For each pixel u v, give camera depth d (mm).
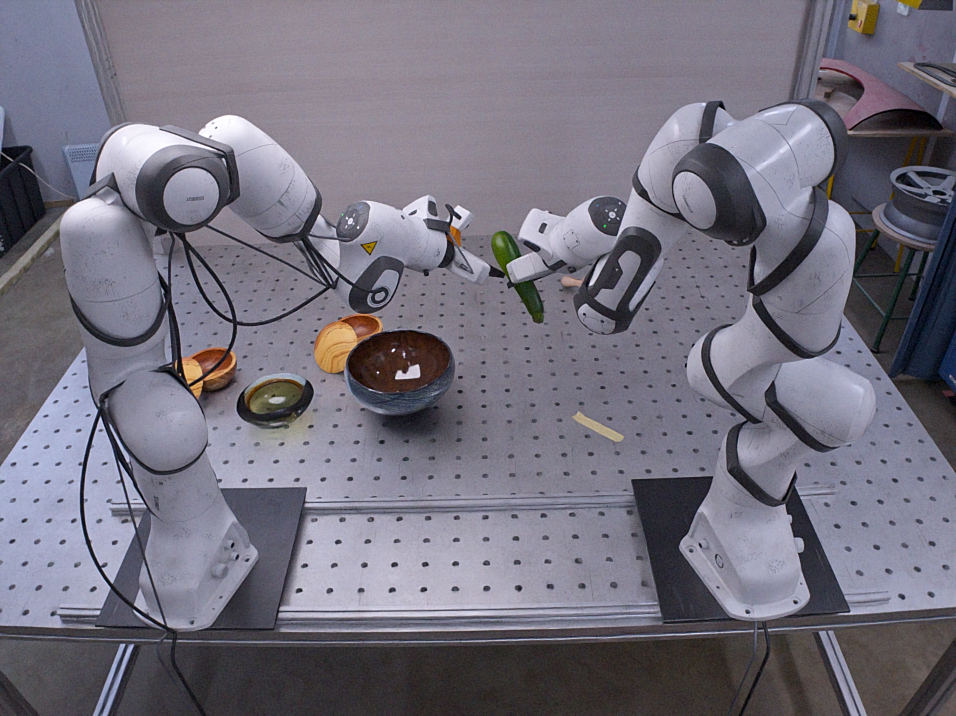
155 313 896
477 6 1746
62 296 3723
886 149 3705
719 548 1086
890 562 1146
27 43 4007
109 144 854
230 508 1268
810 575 1106
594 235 1095
